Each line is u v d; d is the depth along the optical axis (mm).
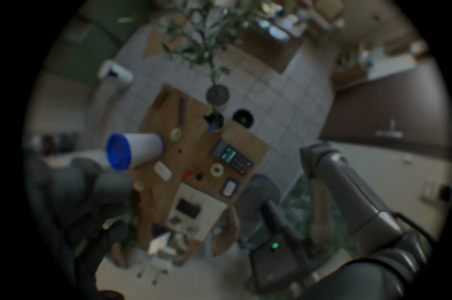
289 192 1331
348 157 757
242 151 456
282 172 1332
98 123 851
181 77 979
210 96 869
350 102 892
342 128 935
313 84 1165
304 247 320
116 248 216
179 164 434
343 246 400
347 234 433
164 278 414
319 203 276
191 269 633
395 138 315
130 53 737
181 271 562
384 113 430
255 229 1437
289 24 592
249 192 1041
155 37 756
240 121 1154
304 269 241
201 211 475
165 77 946
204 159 444
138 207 439
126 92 881
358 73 693
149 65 865
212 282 590
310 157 242
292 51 1038
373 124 545
